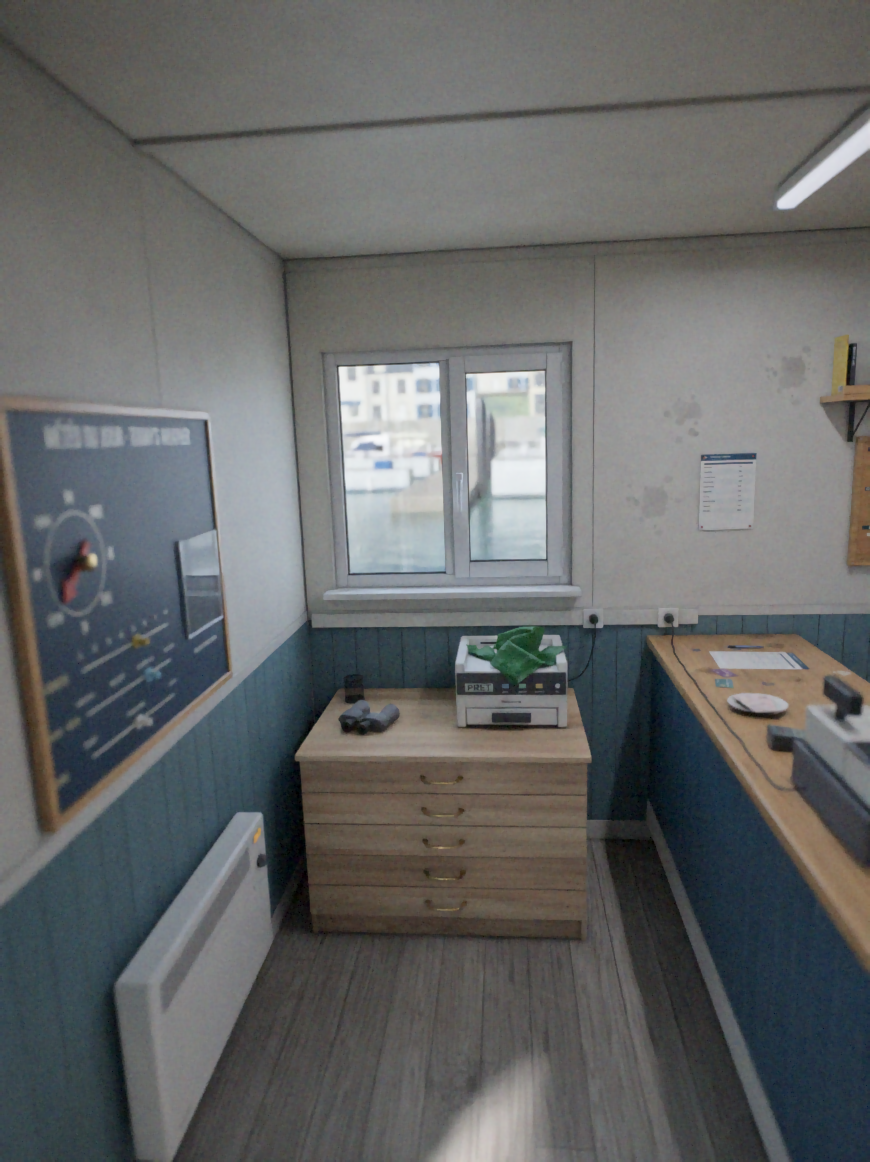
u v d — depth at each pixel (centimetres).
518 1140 190.6
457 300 293.3
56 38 131.2
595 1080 207.5
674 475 298.7
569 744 259.0
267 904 230.1
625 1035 222.6
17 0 119.8
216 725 221.1
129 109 159.6
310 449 309.4
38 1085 136.2
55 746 139.5
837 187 228.2
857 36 139.6
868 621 302.6
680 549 304.0
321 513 314.1
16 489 129.6
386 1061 216.2
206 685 209.4
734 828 200.7
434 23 130.4
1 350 129.8
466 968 252.9
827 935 142.2
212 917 187.8
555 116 167.4
